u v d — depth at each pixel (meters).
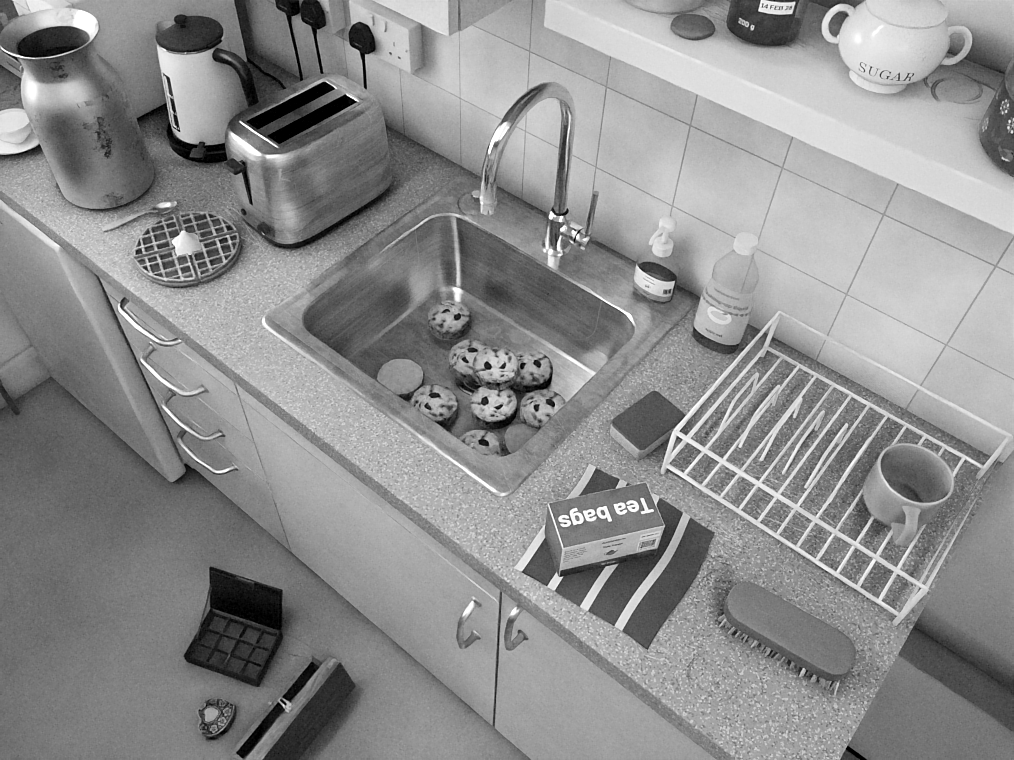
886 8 0.883
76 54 1.393
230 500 2.253
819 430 1.308
